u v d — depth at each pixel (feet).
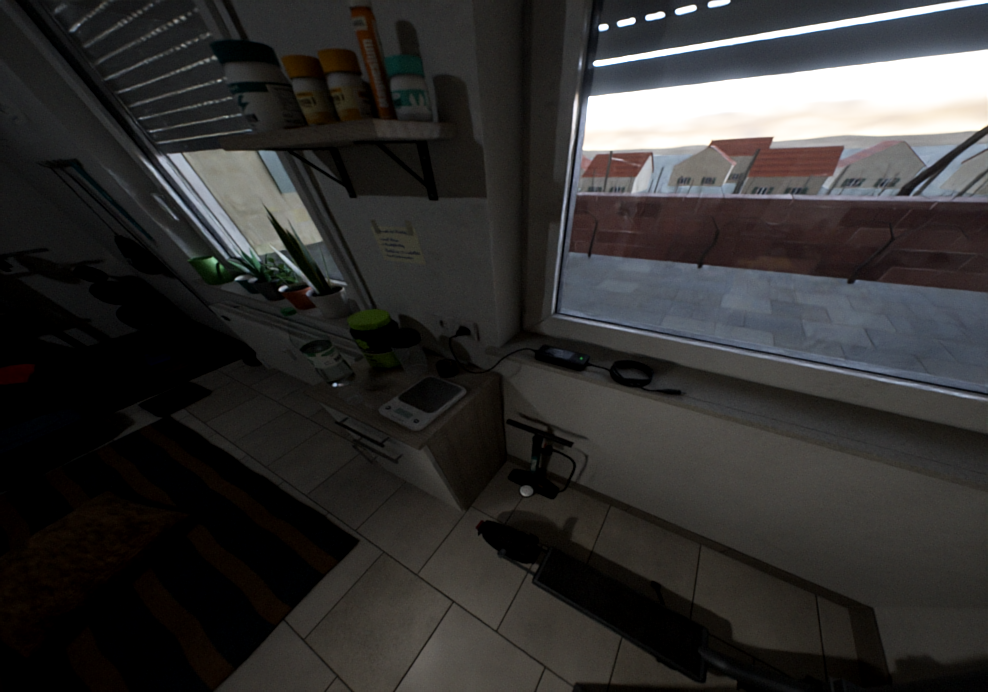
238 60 1.454
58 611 3.151
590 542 3.820
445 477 3.056
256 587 3.538
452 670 2.919
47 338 7.550
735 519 2.994
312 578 3.577
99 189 4.535
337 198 2.327
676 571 3.523
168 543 3.993
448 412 2.598
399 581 3.550
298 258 3.089
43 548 3.545
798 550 2.870
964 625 2.333
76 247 7.334
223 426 5.779
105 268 7.831
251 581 3.591
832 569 2.834
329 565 3.686
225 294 5.610
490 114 1.492
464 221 1.931
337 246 2.665
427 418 2.462
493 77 1.411
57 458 5.070
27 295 7.061
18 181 6.394
